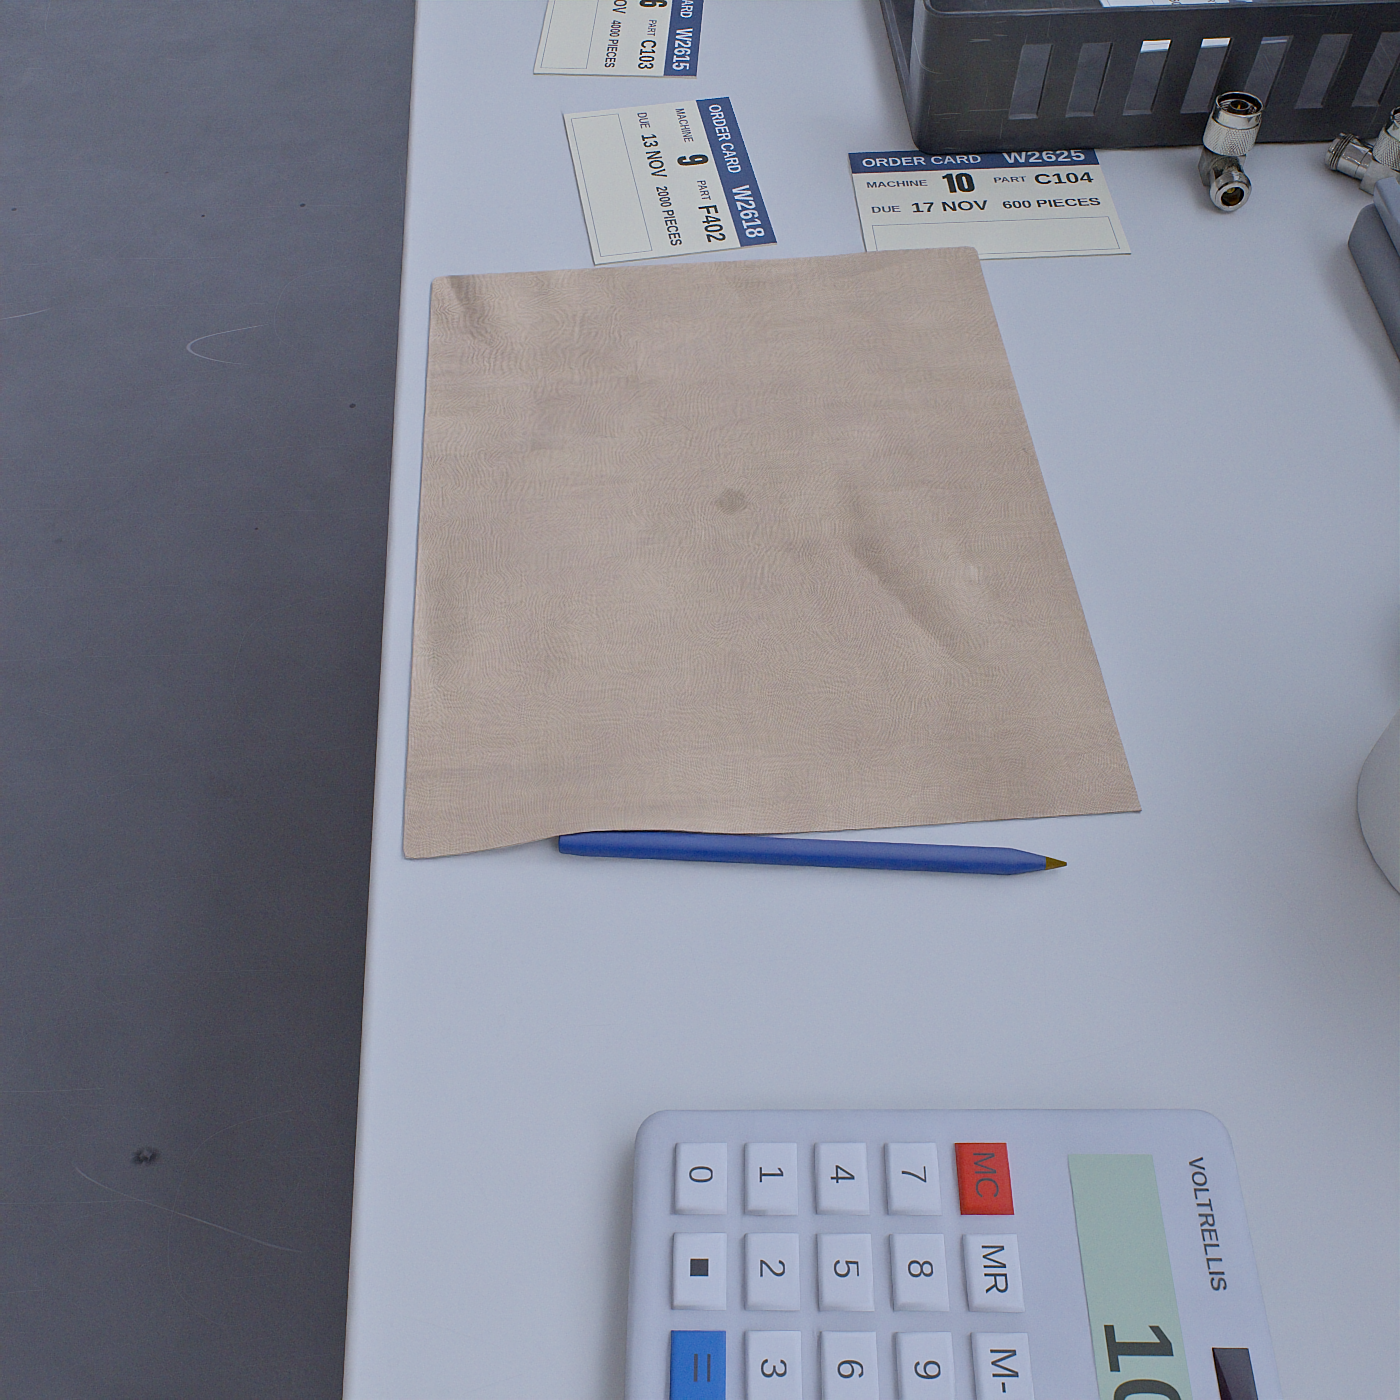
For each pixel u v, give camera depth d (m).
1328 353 0.541
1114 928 0.403
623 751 0.437
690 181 0.605
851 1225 0.341
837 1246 0.336
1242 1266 0.331
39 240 1.805
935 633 0.463
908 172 0.608
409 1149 0.368
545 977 0.395
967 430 0.517
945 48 0.571
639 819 0.418
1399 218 0.538
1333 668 0.455
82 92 1.996
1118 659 0.458
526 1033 0.386
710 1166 0.349
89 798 1.323
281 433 1.600
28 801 1.322
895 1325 0.328
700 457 0.510
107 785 1.331
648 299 0.561
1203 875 0.412
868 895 0.409
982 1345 0.322
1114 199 0.597
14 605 1.458
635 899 0.409
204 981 1.216
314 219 1.825
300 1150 1.132
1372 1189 0.360
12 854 1.290
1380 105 0.602
